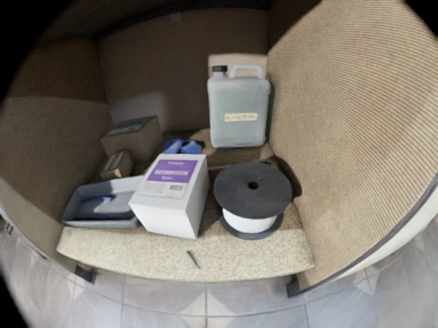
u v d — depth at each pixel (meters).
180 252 0.281
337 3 0.074
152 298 0.369
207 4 0.260
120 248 0.269
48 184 0.219
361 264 0.218
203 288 0.413
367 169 0.143
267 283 0.427
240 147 0.539
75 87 0.259
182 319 0.336
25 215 0.117
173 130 0.677
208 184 0.388
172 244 0.291
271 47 0.383
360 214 0.157
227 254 0.283
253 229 0.304
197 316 0.349
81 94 0.303
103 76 0.407
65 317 0.182
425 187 0.063
